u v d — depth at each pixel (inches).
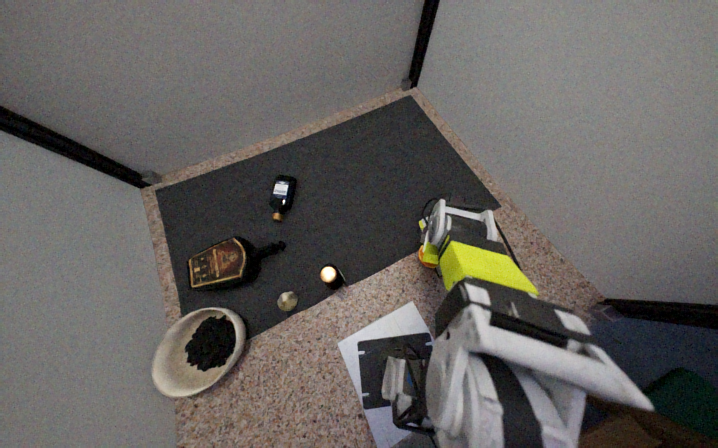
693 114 12.66
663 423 32.01
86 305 15.42
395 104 28.18
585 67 14.76
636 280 17.47
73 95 17.34
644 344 46.83
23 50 15.40
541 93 17.05
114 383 14.96
